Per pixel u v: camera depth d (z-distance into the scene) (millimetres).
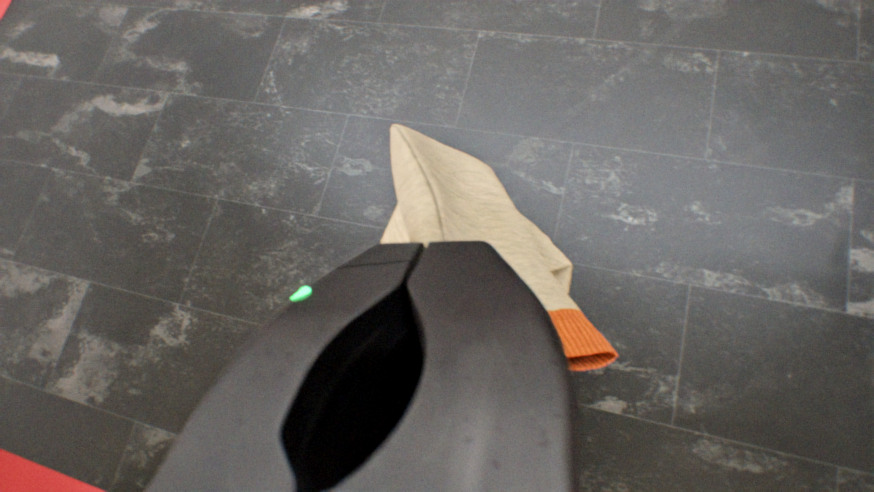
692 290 229
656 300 231
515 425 81
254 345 106
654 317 229
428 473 77
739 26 262
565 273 237
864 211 225
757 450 206
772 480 202
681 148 249
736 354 218
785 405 209
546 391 86
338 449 111
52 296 295
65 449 265
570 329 192
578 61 274
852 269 219
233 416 91
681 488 208
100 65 342
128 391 268
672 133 252
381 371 123
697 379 218
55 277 298
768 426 208
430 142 231
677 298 229
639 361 225
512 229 217
